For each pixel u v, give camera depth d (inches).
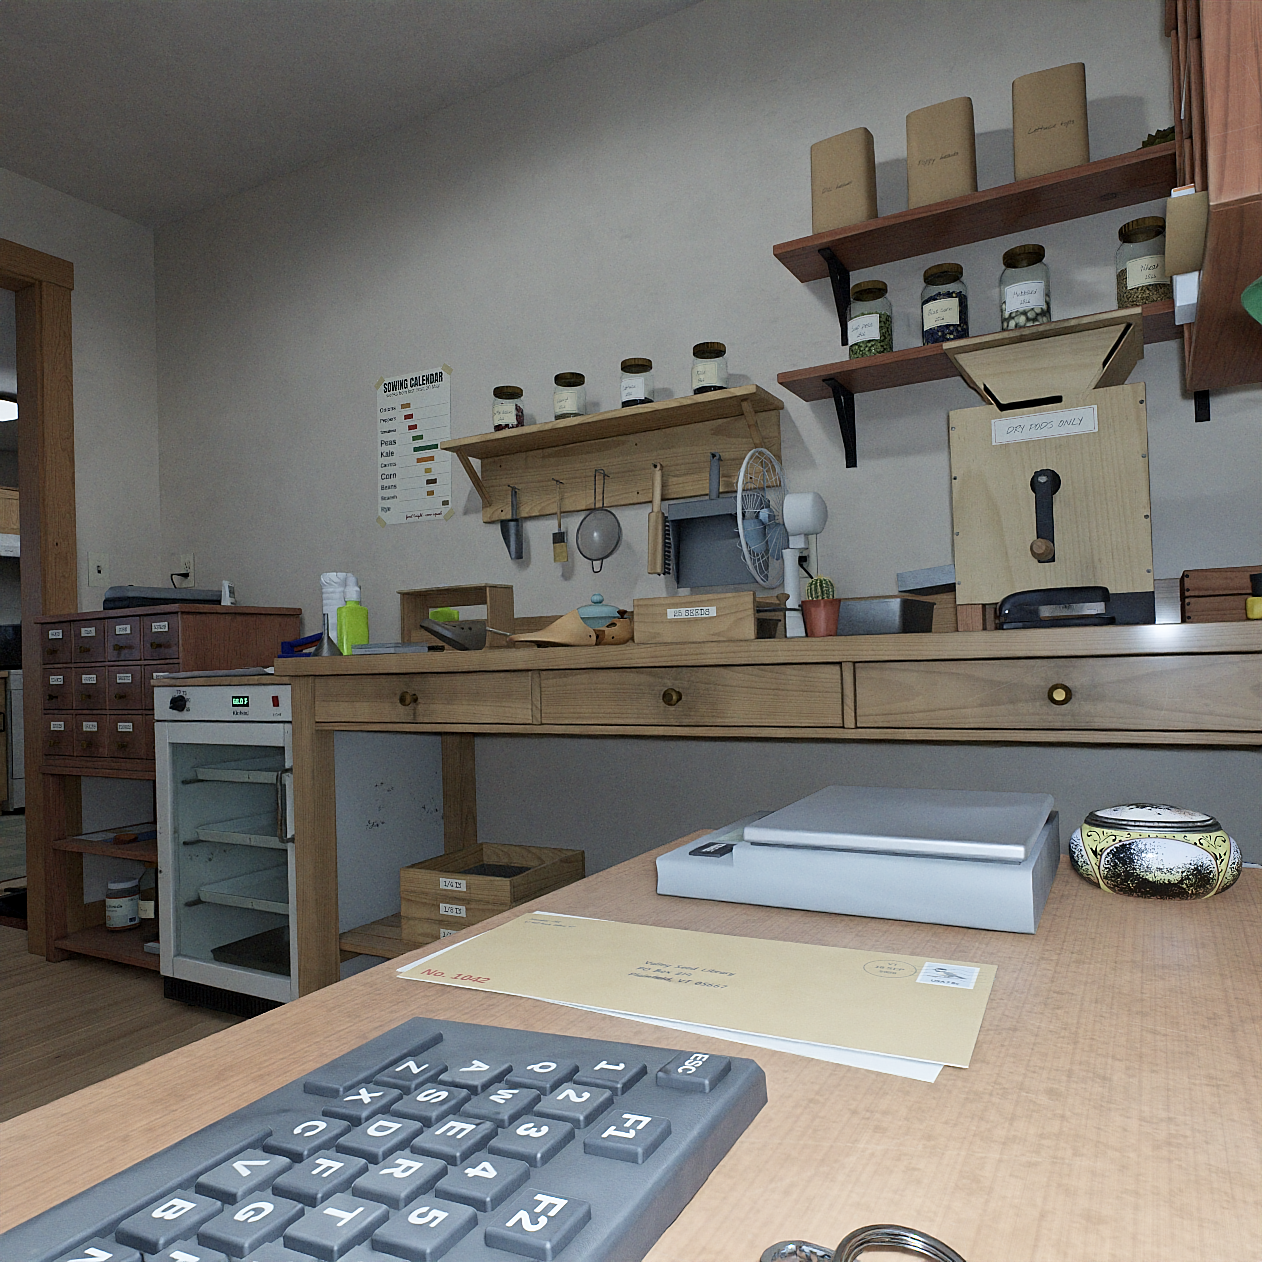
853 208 74.34
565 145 94.17
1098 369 54.45
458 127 101.09
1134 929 17.54
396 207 105.57
